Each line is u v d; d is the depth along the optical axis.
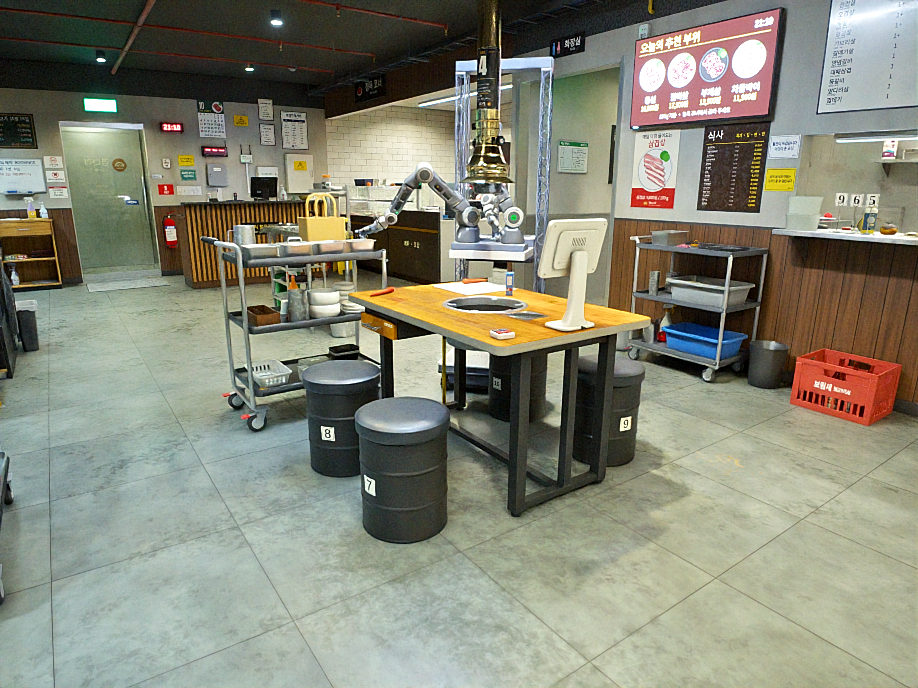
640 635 1.613
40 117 7.015
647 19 4.198
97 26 5.504
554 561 1.943
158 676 1.457
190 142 8.064
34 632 1.590
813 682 1.442
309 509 2.253
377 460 1.973
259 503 2.292
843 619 1.660
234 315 3.189
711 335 4.046
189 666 1.492
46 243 7.320
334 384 2.380
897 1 2.947
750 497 2.347
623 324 2.213
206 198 8.354
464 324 2.184
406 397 2.201
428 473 2.001
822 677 1.457
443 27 5.700
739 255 3.510
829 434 2.956
